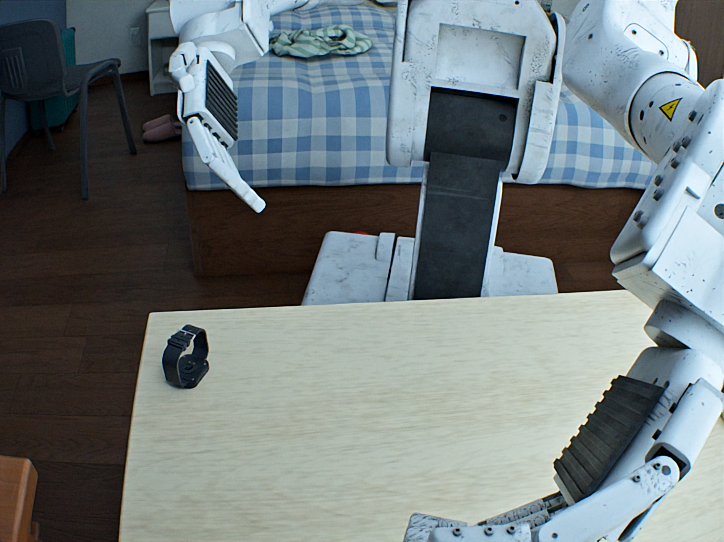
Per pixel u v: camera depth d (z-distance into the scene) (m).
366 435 0.479
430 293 0.885
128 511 0.399
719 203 0.224
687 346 0.226
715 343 0.221
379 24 2.106
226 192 1.654
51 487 1.160
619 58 0.440
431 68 0.730
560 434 0.487
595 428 0.265
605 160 1.659
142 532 0.386
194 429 0.469
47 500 1.129
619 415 0.239
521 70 0.712
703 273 0.219
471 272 0.866
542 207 1.841
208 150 0.506
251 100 1.469
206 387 0.507
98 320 1.624
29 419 1.306
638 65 0.411
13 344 1.508
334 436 0.476
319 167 1.563
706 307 0.216
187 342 0.484
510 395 0.521
